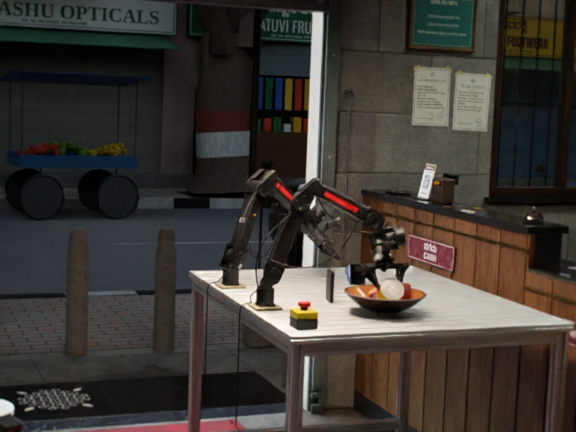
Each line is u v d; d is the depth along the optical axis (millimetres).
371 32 5281
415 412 4830
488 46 5533
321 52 5204
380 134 5361
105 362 6185
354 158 5324
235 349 6633
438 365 4631
